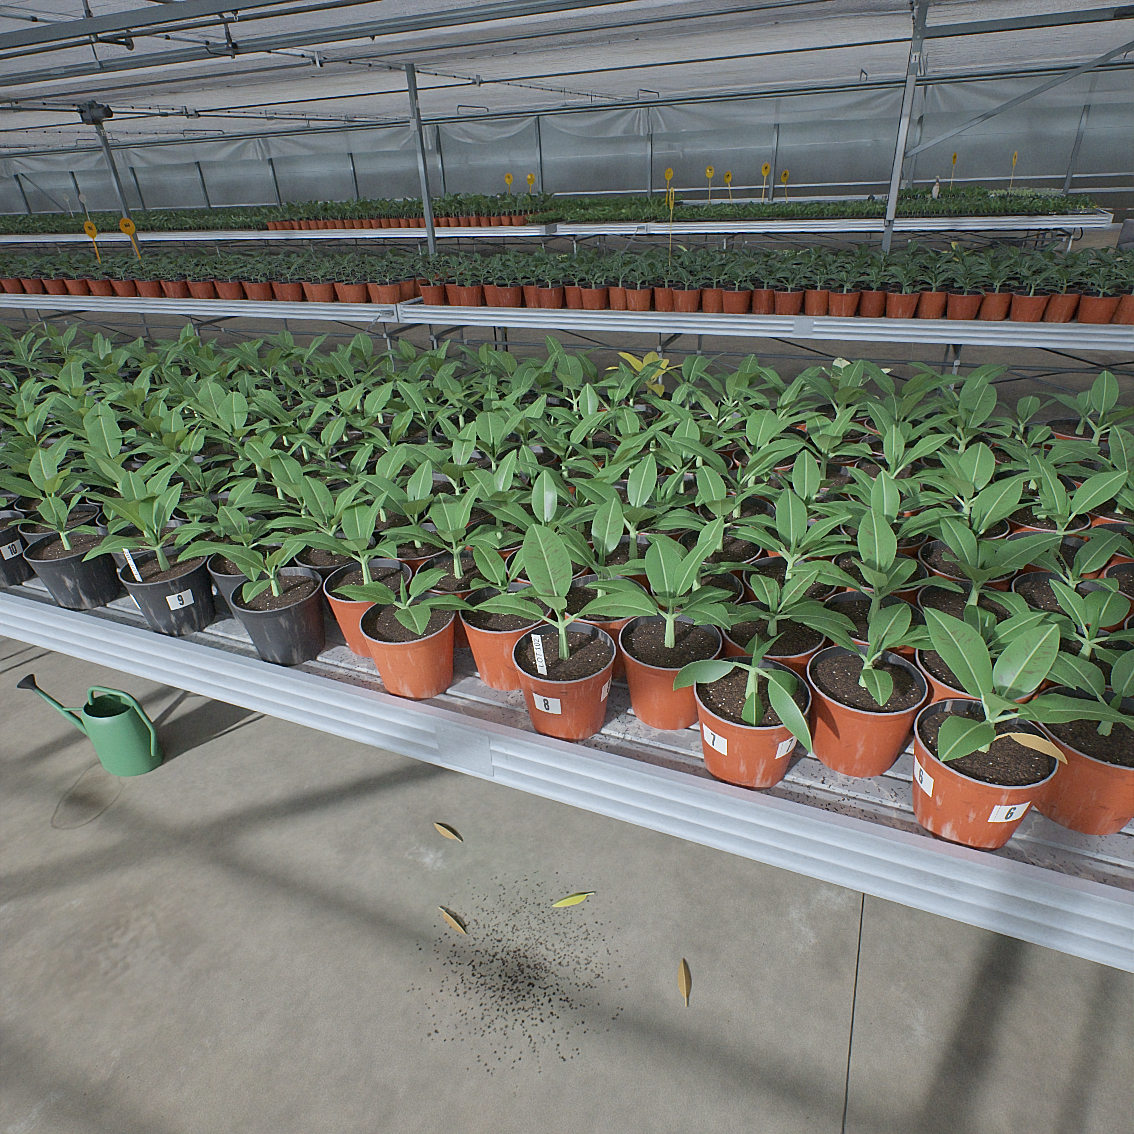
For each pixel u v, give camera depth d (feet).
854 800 3.902
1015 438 7.147
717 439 7.360
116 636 5.638
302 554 5.710
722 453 7.140
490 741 4.443
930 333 14.080
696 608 4.061
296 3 17.483
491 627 4.680
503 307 17.408
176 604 5.452
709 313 15.562
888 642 3.927
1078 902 3.322
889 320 14.246
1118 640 4.191
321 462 7.343
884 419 6.462
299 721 5.166
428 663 4.644
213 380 8.986
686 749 4.296
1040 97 44.455
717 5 20.212
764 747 3.764
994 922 3.567
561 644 4.286
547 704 4.203
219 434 7.436
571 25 22.215
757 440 6.211
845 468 6.595
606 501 5.272
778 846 3.893
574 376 8.218
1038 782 3.350
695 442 5.797
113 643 5.696
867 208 31.277
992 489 5.068
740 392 7.856
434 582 4.809
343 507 5.526
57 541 6.126
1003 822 3.425
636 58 30.396
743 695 3.960
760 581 4.620
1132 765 3.402
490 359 9.406
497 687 4.857
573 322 16.830
